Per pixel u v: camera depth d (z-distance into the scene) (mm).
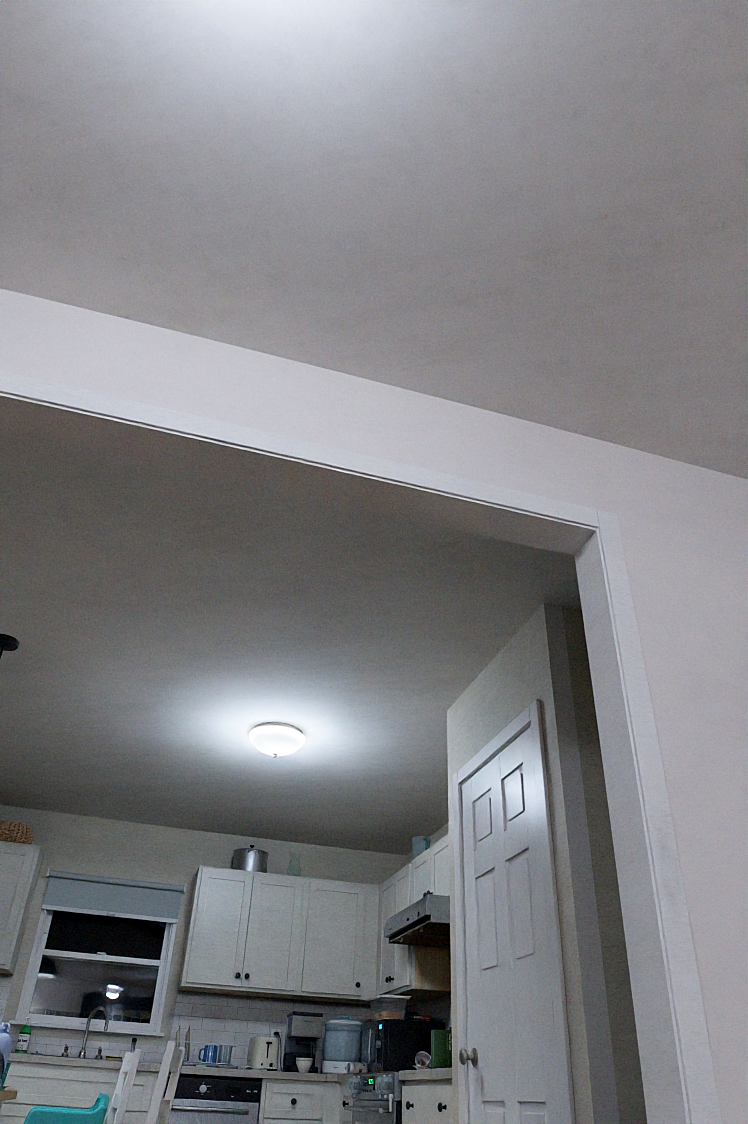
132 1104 4158
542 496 2053
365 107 1534
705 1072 1339
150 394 1857
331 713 3907
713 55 1426
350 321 1966
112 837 5478
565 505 2059
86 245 1805
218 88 1510
